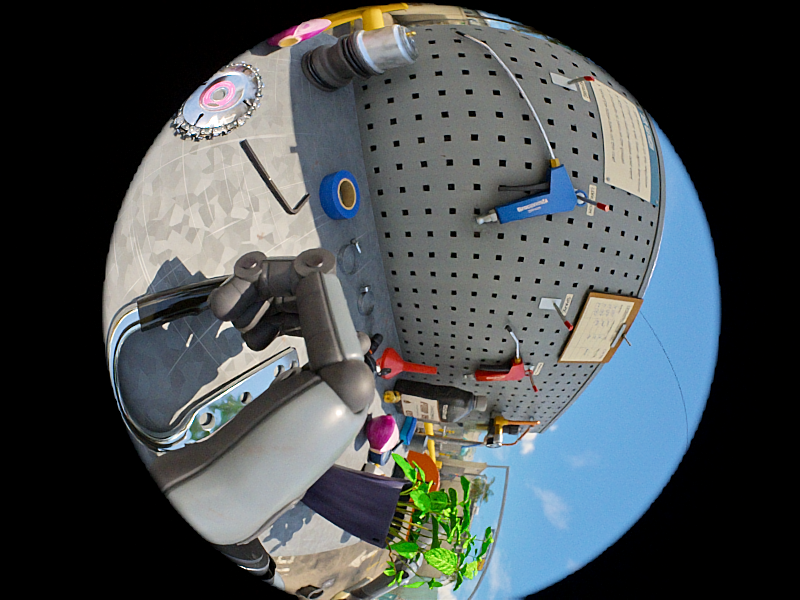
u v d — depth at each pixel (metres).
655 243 0.181
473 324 0.447
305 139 0.155
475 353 0.474
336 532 0.223
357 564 1.616
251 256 0.067
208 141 0.060
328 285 0.069
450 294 0.393
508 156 0.220
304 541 0.143
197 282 0.084
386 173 0.281
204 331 0.099
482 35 0.077
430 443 1.352
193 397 0.083
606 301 0.286
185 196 0.064
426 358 0.532
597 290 0.291
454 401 0.450
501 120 0.188
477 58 0.122
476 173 0.250
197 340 0.093
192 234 0.080
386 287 0.417
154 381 0.051
